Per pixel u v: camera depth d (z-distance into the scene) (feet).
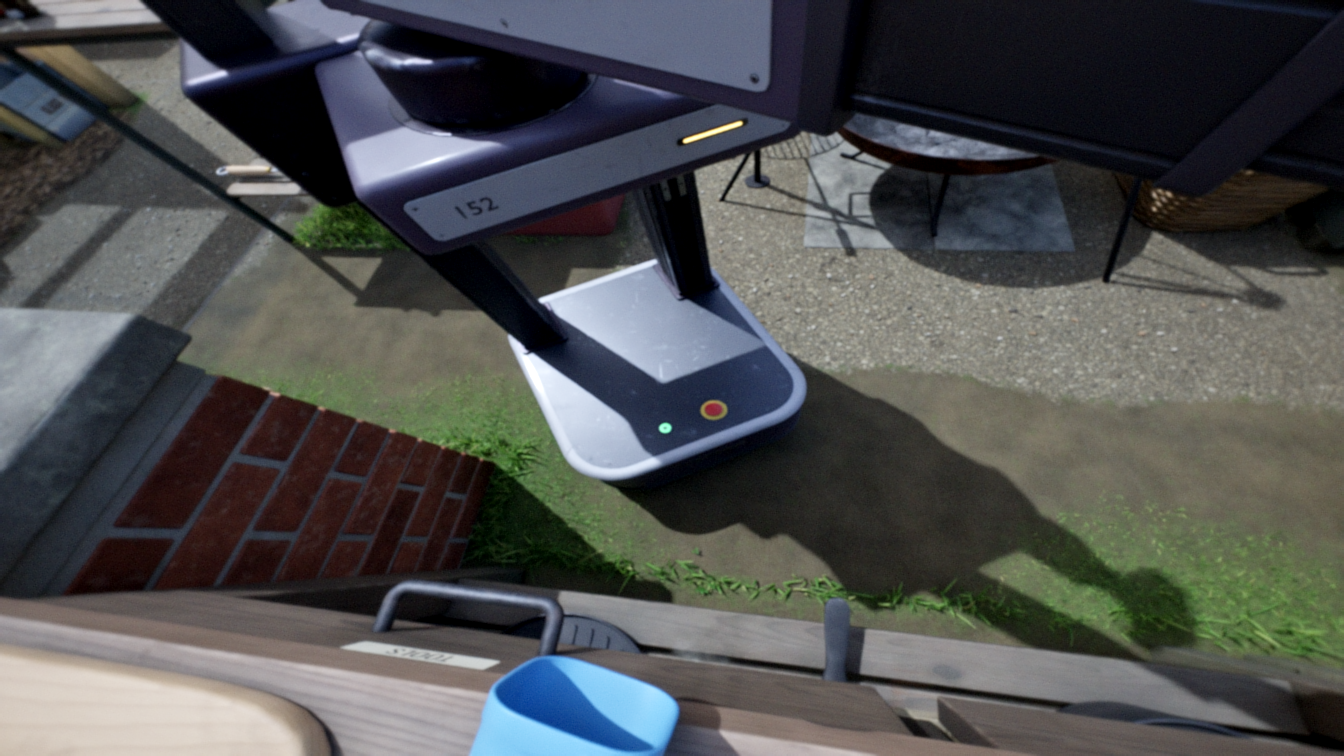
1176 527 3.187
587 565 3.443
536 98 1.141
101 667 0.750
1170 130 0.514
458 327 4.644
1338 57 0.405
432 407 4.227
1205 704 2.111
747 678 1.069
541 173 1.220
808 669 3.005
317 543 2.355
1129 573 3.085
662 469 3.054
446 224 1.254
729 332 3.348
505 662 1.000
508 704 0.624
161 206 6.107
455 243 1.326
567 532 3.572
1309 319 3.813
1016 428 3.619
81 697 0.715
